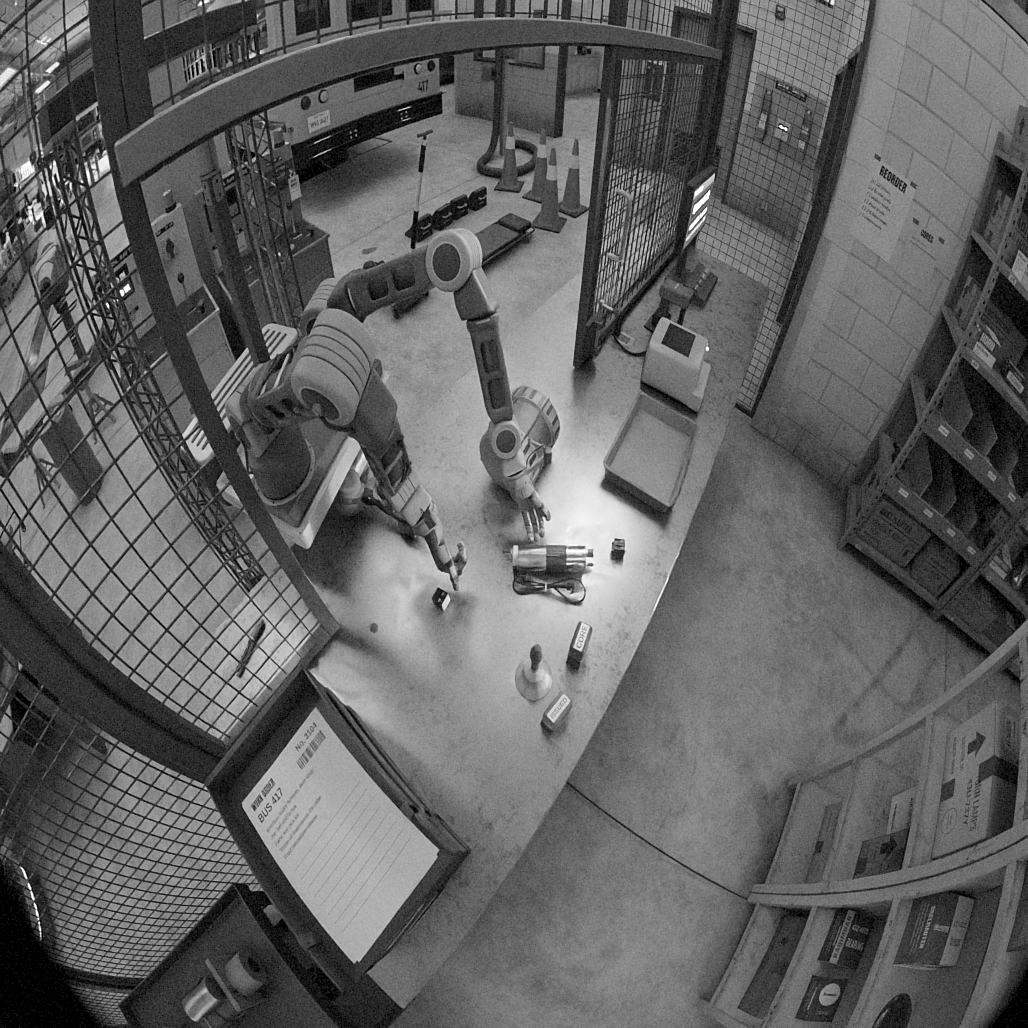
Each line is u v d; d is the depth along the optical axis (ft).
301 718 1.708
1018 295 3.494
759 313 5.800
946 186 4.019
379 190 15.922
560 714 2.305
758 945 2.740
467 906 1.690
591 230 3.662
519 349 4.775
